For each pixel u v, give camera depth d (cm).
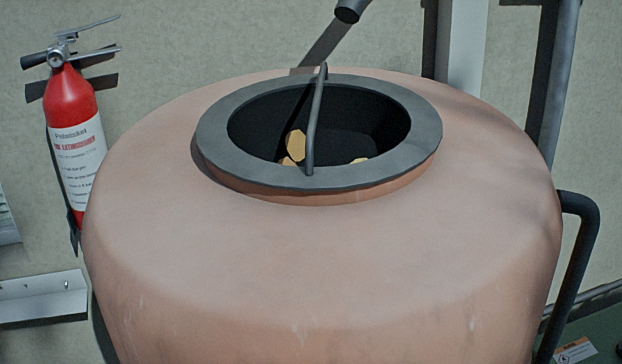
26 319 91.4
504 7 94.0
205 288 40.9
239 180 49.6
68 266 96.3
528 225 46.7
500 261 43.0
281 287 40.9
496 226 46.5
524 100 106.8
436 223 46.6
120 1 74.8
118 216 48.9
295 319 38.6
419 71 96.3
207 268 42.7
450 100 68.6
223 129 56.2
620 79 112.1
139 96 83.8
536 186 51.9
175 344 40.9
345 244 44.5
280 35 85.5
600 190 130.2
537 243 46.1
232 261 43.2
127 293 43.4
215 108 60.7
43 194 87.1
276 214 47.7
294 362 38.6
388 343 38.9
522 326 45.8
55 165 85.1
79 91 72.6
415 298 39.8
